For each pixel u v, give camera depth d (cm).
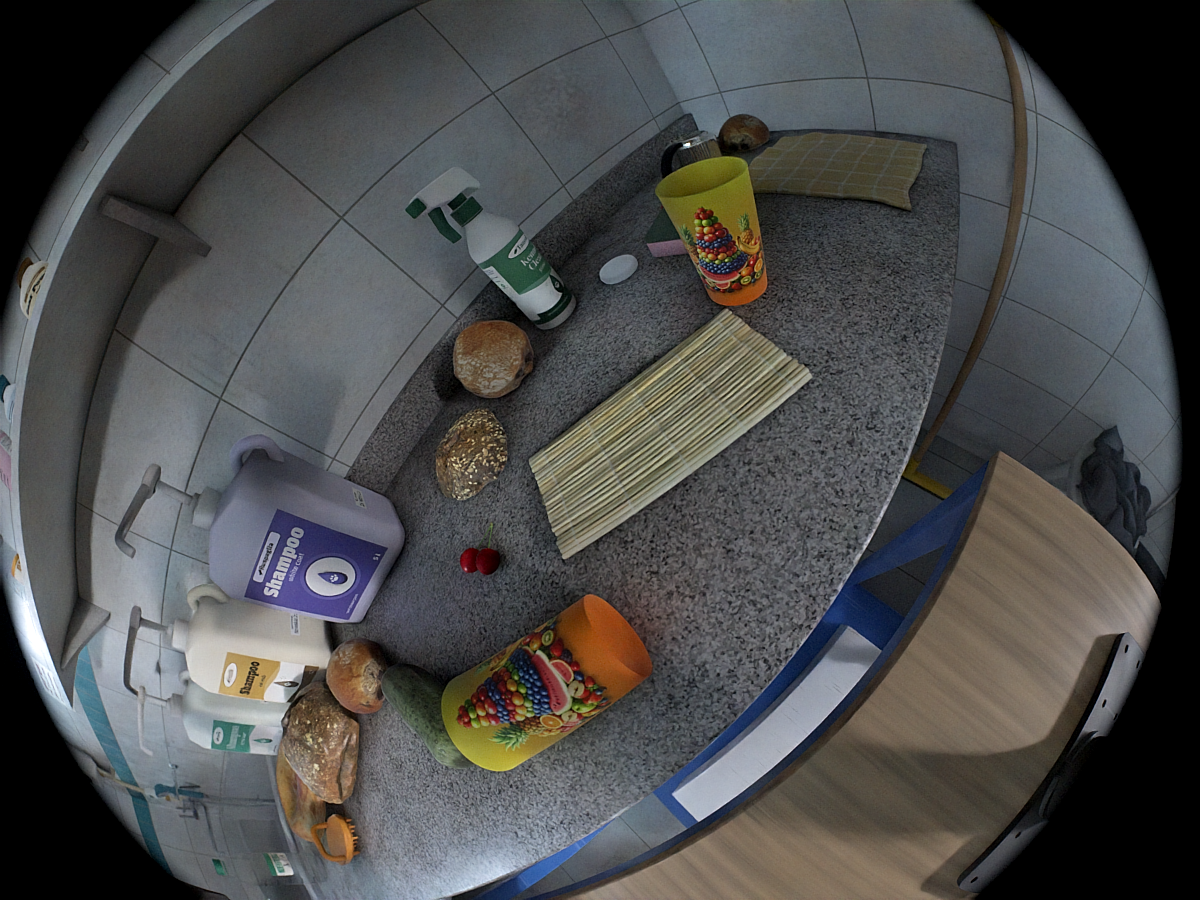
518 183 42.7
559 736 15.9
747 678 16.1
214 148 14.3
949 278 17.2
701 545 21.7
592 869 61.8
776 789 12.1
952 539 15.0
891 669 12.3
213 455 31.1
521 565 28.9
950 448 70.2
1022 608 8.3
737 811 12.6
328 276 33.6
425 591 34.3
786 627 16.3
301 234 28.7
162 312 19.8
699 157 36.9
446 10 19.9
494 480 35.7
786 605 17.0
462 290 46.5
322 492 33.0
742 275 25.7
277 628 34.2
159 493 25.7
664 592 21.5
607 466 28.0
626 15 31.5
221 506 23.7
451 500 38.8
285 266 29.2
